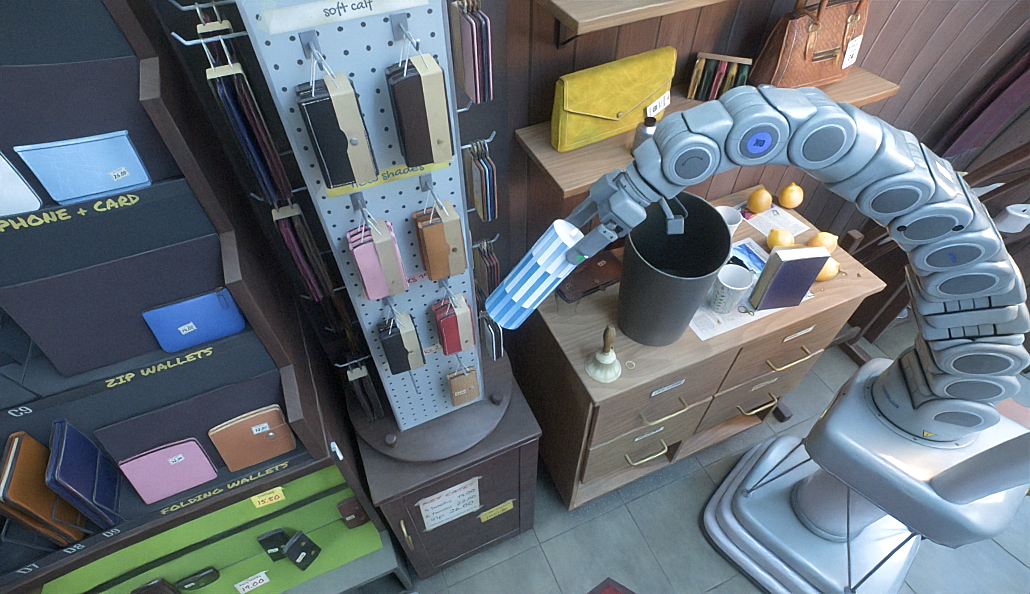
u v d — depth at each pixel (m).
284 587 1.366
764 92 0.697
